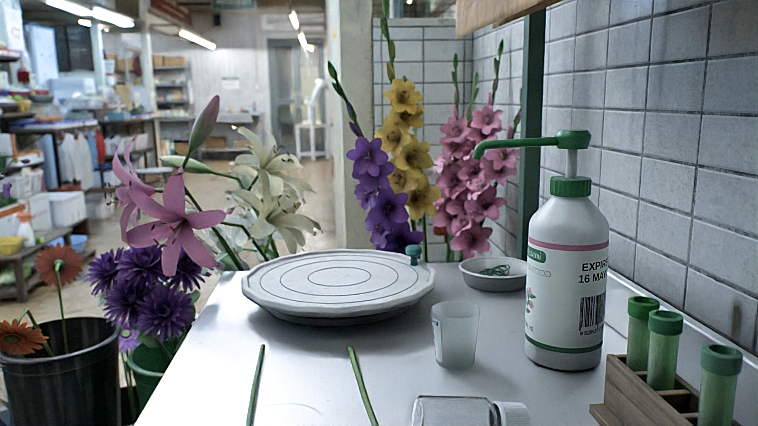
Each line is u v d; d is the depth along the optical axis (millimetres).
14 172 4452
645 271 665
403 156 956
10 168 4223
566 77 866
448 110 1434
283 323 692
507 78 1147
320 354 607
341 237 3845
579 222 533
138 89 8160
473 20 709
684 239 590
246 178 1143
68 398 1013
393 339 641
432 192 985
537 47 831
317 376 560
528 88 841
